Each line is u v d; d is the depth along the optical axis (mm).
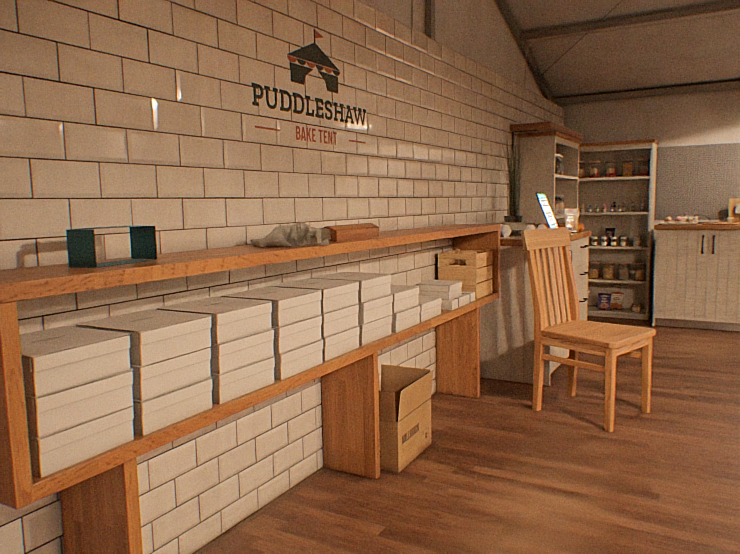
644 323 5869
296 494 2541
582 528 2236
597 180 6221
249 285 2317
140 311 1834
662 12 4960
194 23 2024
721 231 5363
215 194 2141
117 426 1499
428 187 3653
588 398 3693
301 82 2533
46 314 1630
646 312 6008
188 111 2018
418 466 2788
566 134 5255
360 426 2669
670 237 5562
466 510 2383
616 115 6279
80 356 1398
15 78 1531
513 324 4014
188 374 1696
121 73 1796
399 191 3325
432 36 3904
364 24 2948
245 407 1871
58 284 1326
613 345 3087
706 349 4824
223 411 1789
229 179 2196
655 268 5651
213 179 2129
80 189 1695
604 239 6382
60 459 1371
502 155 4783
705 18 4825
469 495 2504
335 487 2597
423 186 3581
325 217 2728
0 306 1224
